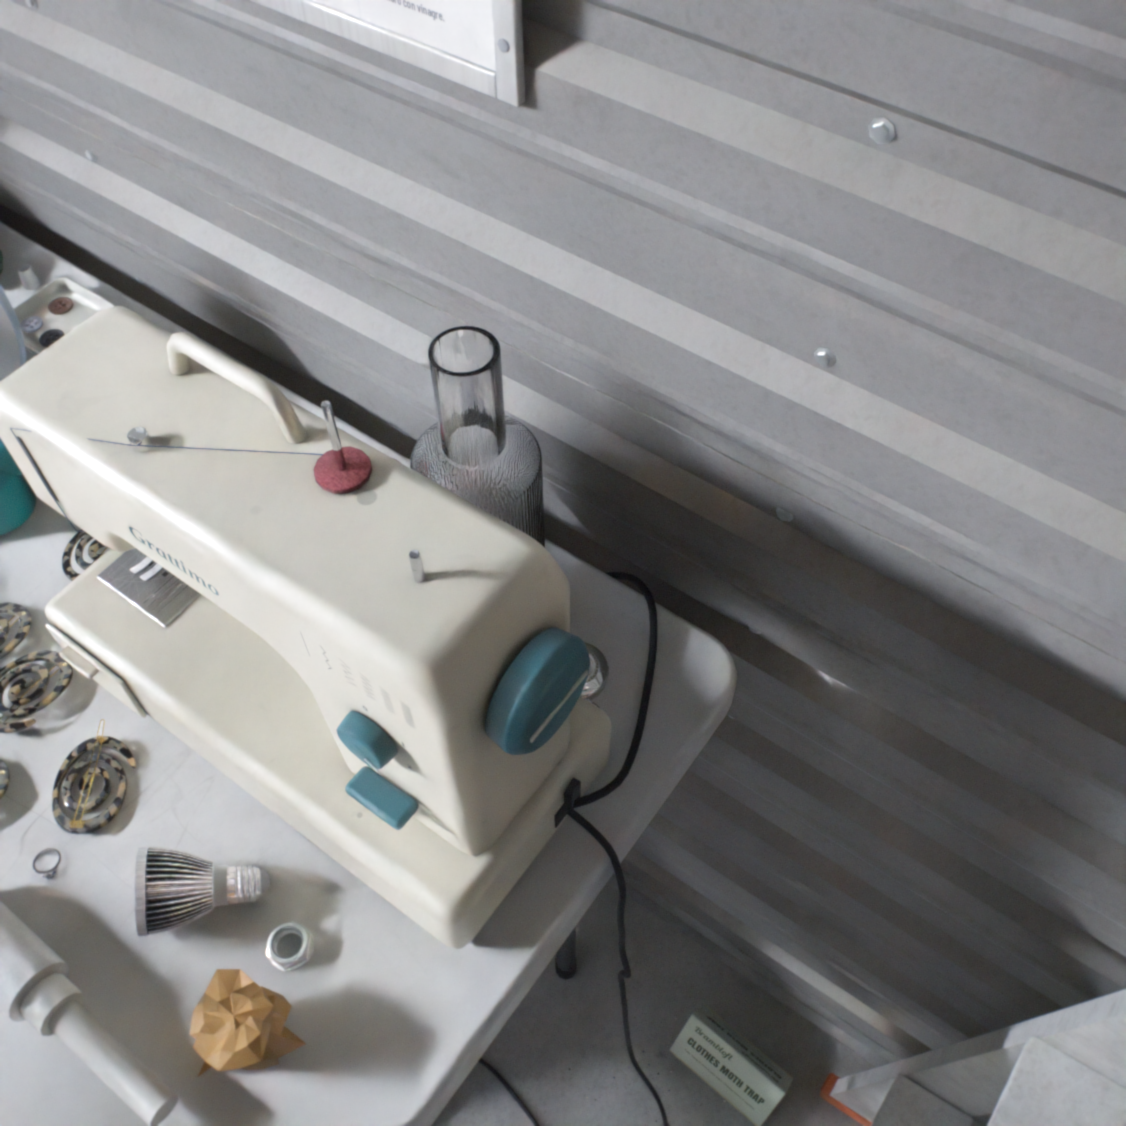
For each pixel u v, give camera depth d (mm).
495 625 543
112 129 939
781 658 899
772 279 609
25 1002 669
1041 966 953
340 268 871
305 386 1085
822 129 546
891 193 532
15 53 955
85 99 935
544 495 924
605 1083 1350
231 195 898
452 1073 681
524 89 621
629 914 1474
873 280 566
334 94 729
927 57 468
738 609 862
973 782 839
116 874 755
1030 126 462
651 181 613
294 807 707
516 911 739
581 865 757
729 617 915
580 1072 1357
